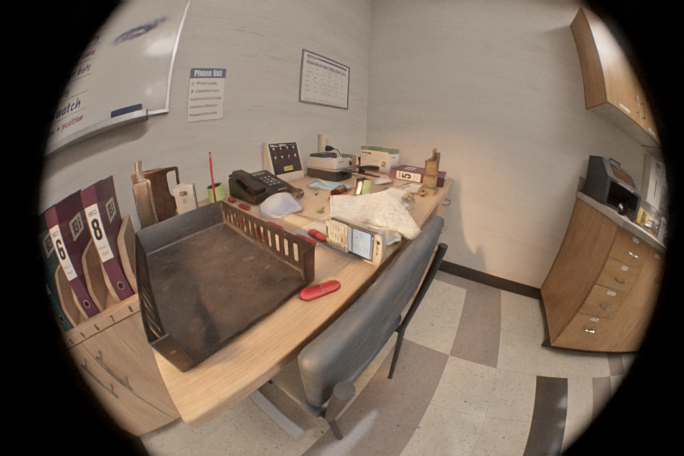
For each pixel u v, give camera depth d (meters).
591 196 0.549
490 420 0.373
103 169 0.242
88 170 0.179
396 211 0.475
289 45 0.721
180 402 0.075
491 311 1.029
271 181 0.716
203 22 0.337
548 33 0.409
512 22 0.553
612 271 0.291
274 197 0.540
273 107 0.804
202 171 0.615
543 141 0.797
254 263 0.320
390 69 1.228
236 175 0.630
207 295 0.229
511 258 1.132
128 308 0.209
